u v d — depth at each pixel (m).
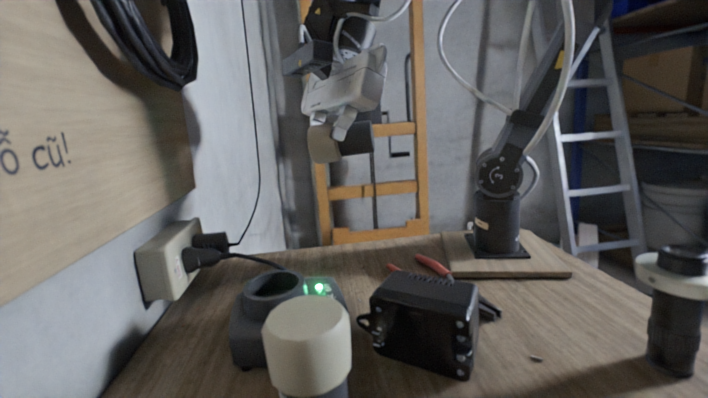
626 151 1.666
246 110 1.066
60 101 0.258
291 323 0.222
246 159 1.001
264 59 1.586
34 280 0.221
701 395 0.251
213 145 0.692
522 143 0.432
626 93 1.960
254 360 0.302
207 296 0.446
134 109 0.364
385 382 0.283
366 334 0.348
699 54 1.620
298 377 0.206
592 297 0.382
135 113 0.365
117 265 0.336
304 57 0.444
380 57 0.425
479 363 0.297
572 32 0.300
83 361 0.279
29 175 0.224
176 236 0.398
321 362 0.206
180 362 0.324
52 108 0.249
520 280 0.431
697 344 0.259
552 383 0.270
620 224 2.282
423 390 0.272
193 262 0.406
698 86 1.653
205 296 0.446
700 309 0.253
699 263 0.246
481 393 0.265
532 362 0.293
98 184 0.293
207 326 0.379
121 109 0.339
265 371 0.305
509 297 0.395
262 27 1.608
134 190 0.350
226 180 0.765
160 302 0.414
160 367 0.319
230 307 0.416
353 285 0.450
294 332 0.213
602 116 2.070
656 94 1.792
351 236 1.575
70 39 0.275
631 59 1.911
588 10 0.385
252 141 1.122
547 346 0.311
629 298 0.375
